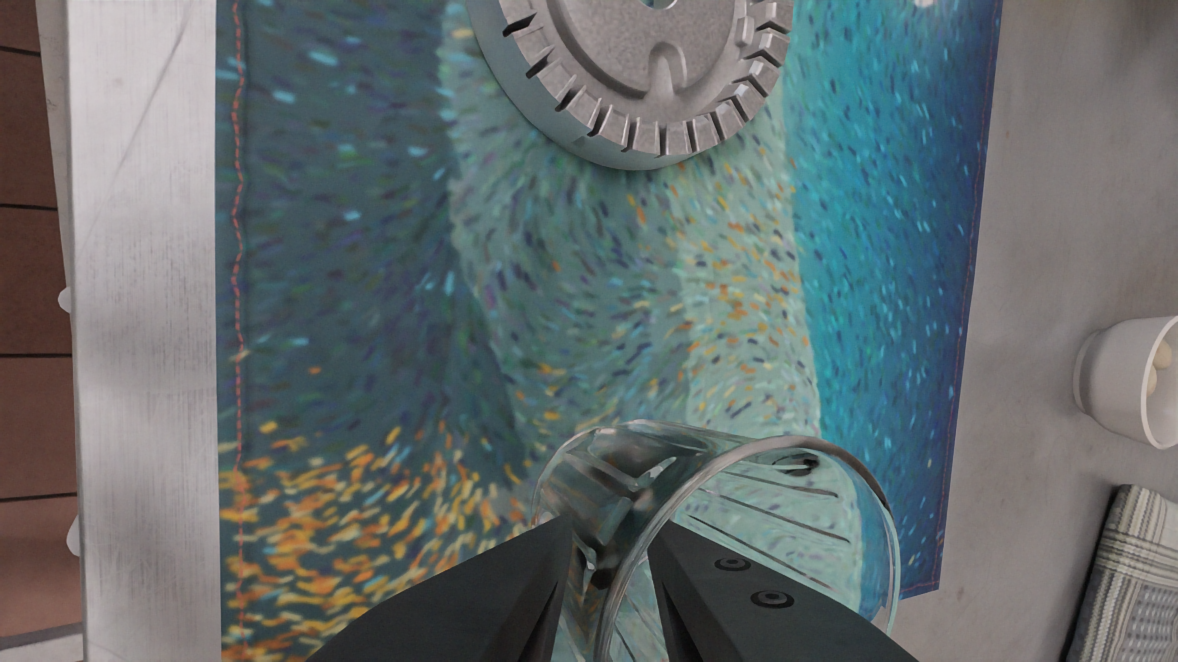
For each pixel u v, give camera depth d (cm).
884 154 24.5
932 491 28.4
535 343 18.7
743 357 22.5
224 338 15.0
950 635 30.5
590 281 19.3
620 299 19.9
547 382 19.1
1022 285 30.0
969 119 26.6
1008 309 29.7
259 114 14.9
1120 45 31.6
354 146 15.9
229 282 15.0
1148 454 38.0
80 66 13.3
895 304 25.8
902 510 27.6
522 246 18.2
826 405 24.7
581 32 16.7
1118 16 31.3
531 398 18.9
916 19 24.5
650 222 20.1
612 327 19.9
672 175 20.2
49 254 82.2
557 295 18.9
